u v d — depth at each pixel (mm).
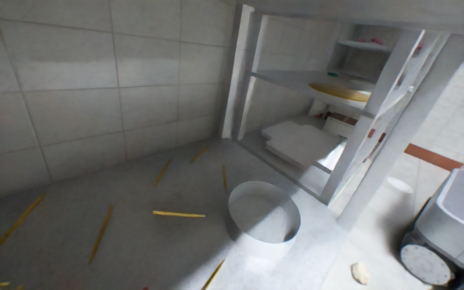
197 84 764
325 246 501
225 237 475
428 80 381
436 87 375
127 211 491
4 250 372
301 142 1049
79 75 495
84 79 506
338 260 682
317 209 613
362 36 1702
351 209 540
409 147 1624
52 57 447
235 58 749
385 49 1251
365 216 898
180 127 798
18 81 426
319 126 1407
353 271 644
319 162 894
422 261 648
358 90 885
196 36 673
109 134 611
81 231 428
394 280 654
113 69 542
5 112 432
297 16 533
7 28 384
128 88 591
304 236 517
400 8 299
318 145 1053
